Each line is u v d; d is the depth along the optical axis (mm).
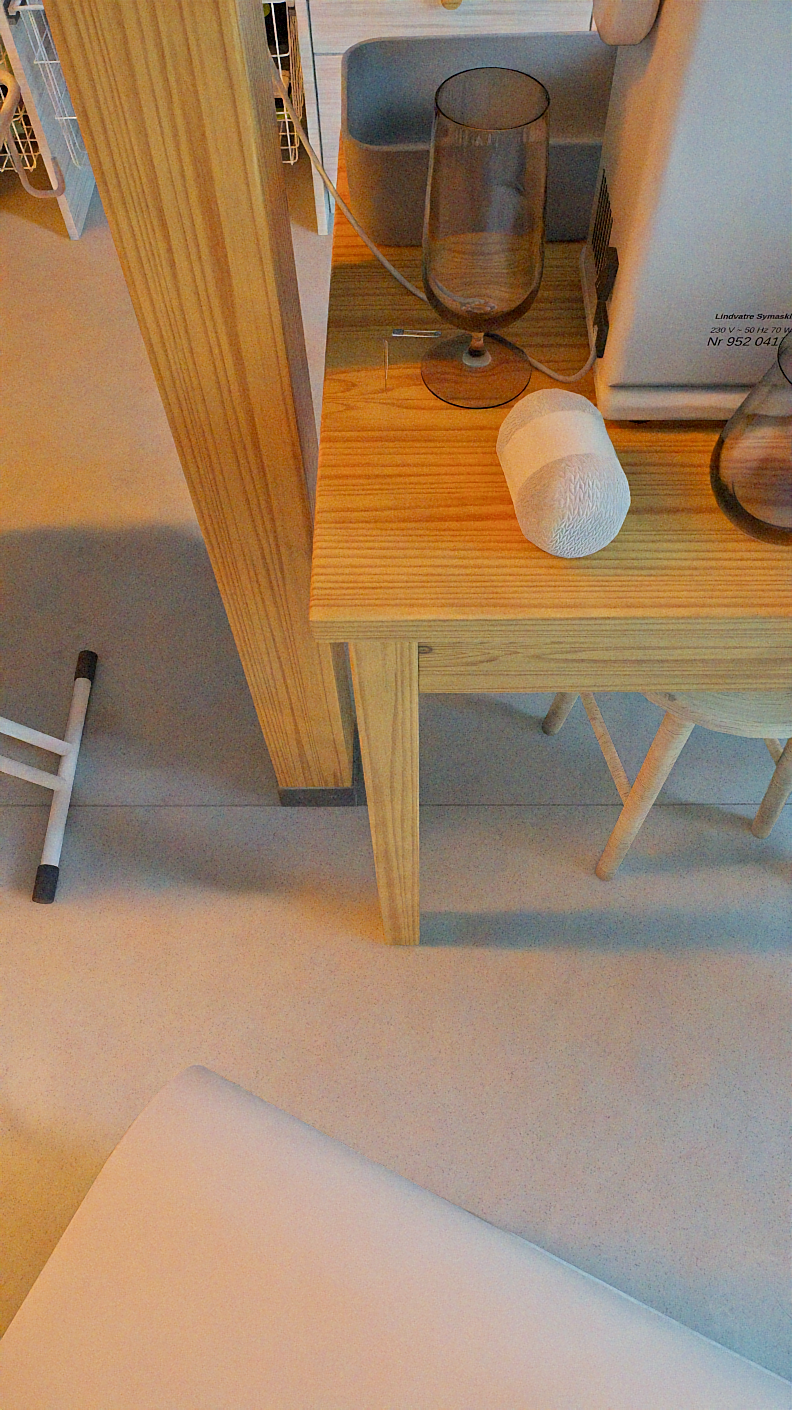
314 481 821
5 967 1216
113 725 1380
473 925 1232
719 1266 1044
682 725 950
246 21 494
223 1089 341
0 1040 1173
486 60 745
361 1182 319
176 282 603
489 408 649
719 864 1265
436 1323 285
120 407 1684
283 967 1210
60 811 1293
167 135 521
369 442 636
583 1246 1056
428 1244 303
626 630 579
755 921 1227
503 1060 1152
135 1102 1136
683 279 538
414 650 619
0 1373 279
